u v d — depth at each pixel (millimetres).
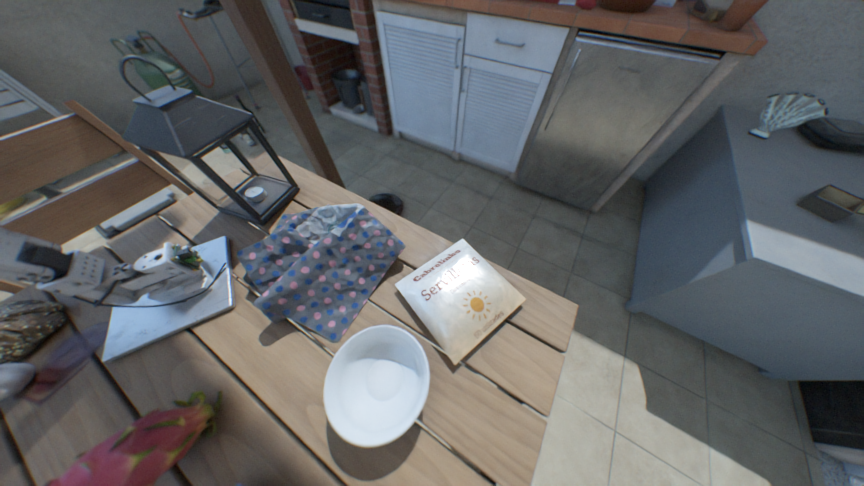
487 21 1061
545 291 402
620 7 896
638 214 1504
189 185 431
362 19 1361
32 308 351
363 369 322
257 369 329
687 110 945
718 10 818
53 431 288
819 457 834
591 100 1041
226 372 328
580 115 1105
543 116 1196
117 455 220
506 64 1146
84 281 288
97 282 299
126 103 1880
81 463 207
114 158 1775
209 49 2133
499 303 360
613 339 1059
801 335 766
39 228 516
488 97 1317
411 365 321
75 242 1329
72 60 1608
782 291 698
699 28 789
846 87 1009
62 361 332
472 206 1528
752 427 881
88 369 327
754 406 919
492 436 290
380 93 1700
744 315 822
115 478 214
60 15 1507
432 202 1545
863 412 792
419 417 300
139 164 611
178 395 311
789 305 717
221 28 2137
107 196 581
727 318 867
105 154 564
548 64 1059
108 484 211
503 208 1521
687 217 1032
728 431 874
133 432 234
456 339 328
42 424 292
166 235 462
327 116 2173
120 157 1783
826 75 1013
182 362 333
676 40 809
